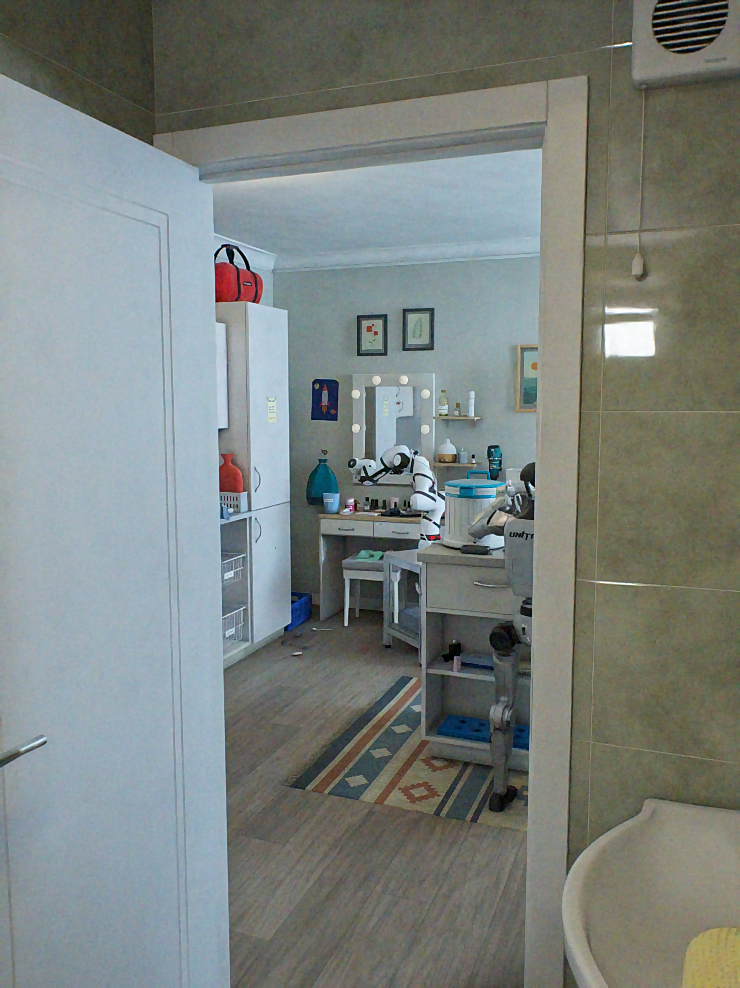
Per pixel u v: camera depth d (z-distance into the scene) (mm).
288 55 1593
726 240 1353
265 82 1616
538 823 1558
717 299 1367
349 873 2712
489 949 2337
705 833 1381
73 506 1368
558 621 1504
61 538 1344
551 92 1412
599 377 1448
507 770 3171
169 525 1630
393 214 4659
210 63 1655
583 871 1242
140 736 1567
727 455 1386
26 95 1237
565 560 1488
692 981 688
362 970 2252
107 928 1495
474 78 1471
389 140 1527
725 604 1412
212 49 1650
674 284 1388
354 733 3832
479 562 3348
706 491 1404
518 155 3527
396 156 1583
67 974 1399
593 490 1472
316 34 1568
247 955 2314
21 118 1229
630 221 1402
